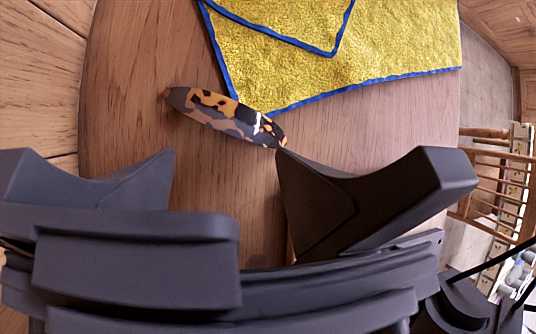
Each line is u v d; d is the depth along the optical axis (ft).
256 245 0.634
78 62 0.420
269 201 0.621
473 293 0.317
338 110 0.624
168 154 0.413
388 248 0.634
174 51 0.506
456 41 0.685
